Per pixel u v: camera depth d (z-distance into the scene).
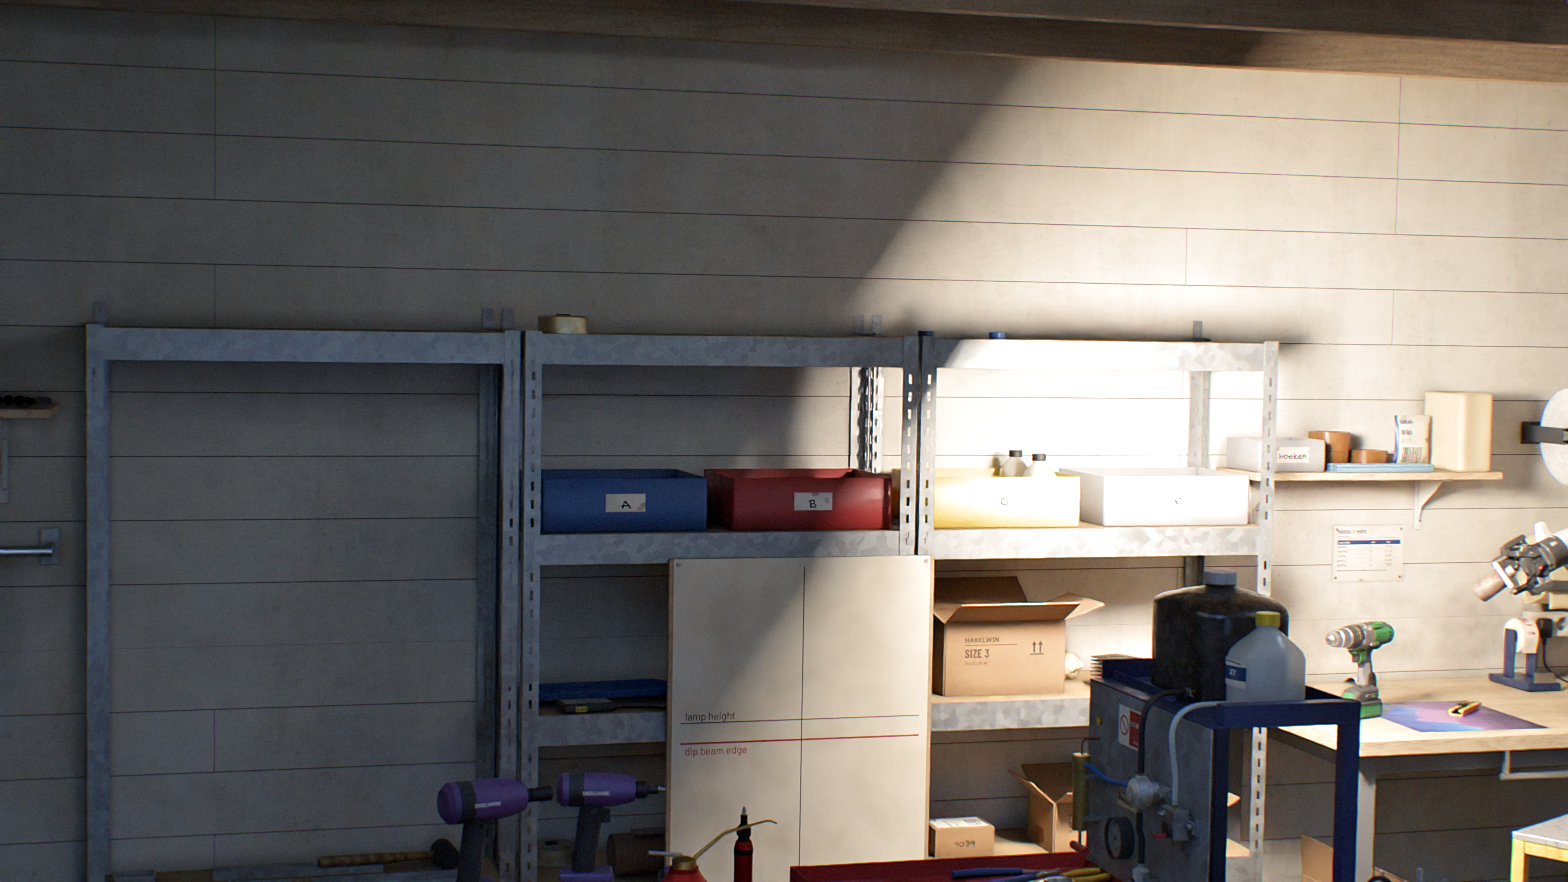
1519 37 4.422
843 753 4.962
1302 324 5.677
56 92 4.815
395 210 5.030
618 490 4.855
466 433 5.107
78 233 4.846
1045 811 5.308
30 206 4.815
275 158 4.950
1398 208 5.731
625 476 5.153
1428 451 5.743
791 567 4.901
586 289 5.162
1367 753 4.959
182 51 4.881
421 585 5.101
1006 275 5.447
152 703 4.953
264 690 5.019
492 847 5.143
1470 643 5.874
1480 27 4.396
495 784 3.552
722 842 4.898
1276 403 5.231
